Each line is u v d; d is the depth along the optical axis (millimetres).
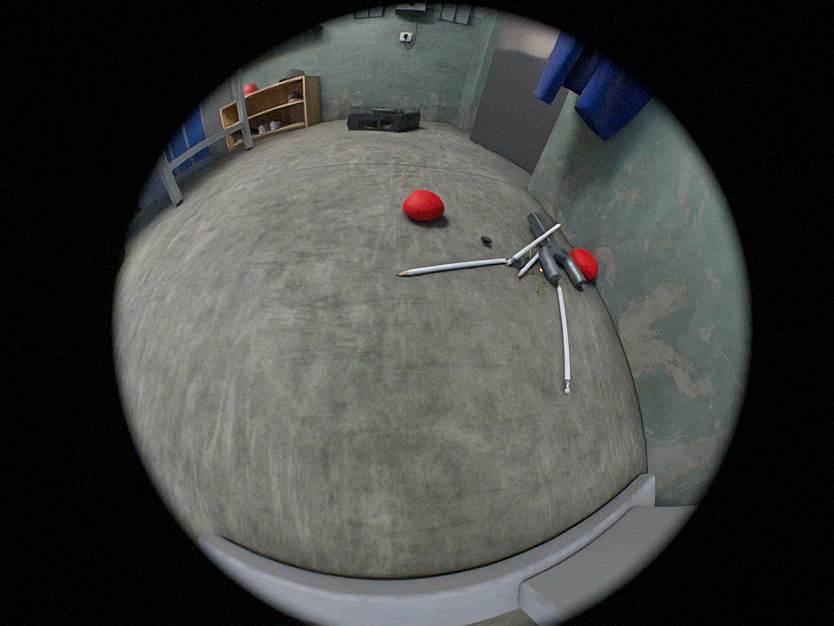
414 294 238
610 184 235
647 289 207
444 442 165
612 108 122
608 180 236
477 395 192
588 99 122
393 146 560
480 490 146
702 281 103
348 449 148
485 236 295
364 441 155
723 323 71
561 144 324
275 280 216
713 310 88
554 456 168
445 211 343
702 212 74
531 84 377
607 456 169
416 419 172
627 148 162
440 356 206
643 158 140
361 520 118
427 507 134
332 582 64
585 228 330
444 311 233
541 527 126
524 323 245
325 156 464
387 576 89
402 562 101
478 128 749
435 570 99
